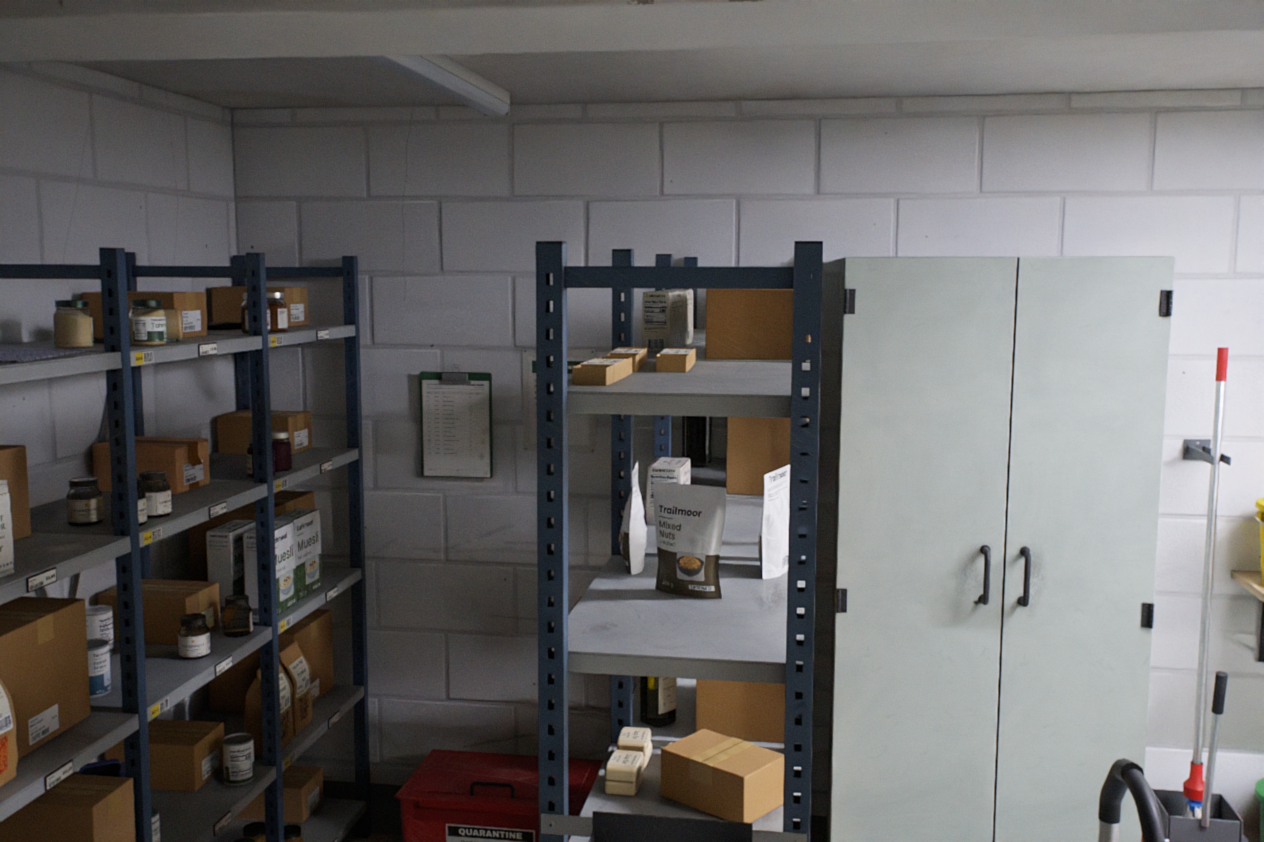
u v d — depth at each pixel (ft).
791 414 5.304
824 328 11.441
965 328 9.776
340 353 12.231
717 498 6.574
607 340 11.780
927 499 9.996
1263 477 10.996
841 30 4.398
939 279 9.760
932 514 10.005
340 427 12.328
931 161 11.100
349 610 12.567
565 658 5.651
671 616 6.282
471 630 12.386
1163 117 10.748
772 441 9.603
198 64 9.523
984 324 9.749
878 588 10.153
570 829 5.706
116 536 8.132
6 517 7.051
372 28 4.394
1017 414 9.797
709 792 6.757
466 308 11.964
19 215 8.948
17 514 8.025
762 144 11.316
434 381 12.039
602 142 11.546
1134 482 9.723
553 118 11.598
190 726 10.323
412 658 12.526
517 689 12.383
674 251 11.569
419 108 11.786
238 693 11.651
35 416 9.174
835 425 11.540
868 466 10.037
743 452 9.648
